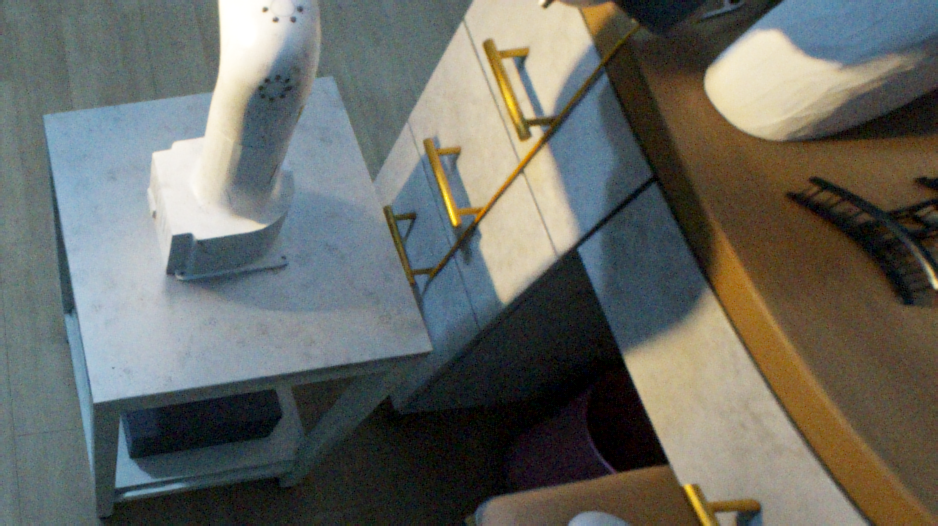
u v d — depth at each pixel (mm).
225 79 602
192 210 742
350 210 832
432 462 1334
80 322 780
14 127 1608
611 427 1266
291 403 1230
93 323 779
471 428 1357
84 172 850
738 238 612
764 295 593
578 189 757
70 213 830
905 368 570
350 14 1730
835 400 561
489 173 903
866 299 590
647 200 677
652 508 841
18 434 1350
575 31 746
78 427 1356
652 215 674
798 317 586
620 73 694
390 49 1691
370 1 1745
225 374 758
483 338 986
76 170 851
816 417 568
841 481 562
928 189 622
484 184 915
